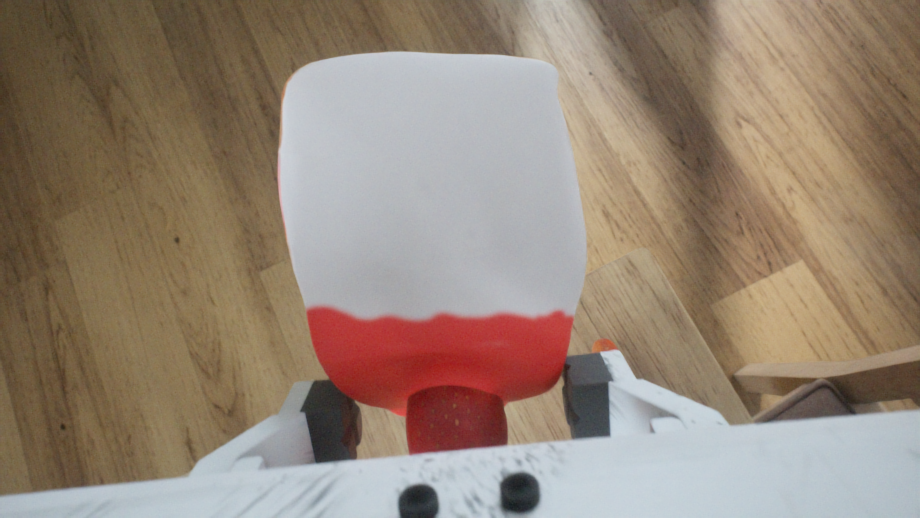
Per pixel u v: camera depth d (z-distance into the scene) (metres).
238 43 1.365
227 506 0.093
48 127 1.378
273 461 0.127
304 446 0.135
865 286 1.066
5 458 1.202
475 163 0.127
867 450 0.089
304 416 0.134
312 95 0.127
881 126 1.129
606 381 0.132
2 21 1.468
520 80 0.131
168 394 1.189
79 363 1.230
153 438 1.172
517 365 0.135
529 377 0.137
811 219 1.106
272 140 1.294
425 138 0.126
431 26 1.309
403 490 0.088
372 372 0.130
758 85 1.180
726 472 0.088
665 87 1.204
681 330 0.367
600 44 1.246
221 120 1.323
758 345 1.066
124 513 0.095
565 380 0.144
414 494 0.087
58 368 1.233
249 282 1.223
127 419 1.188
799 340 1.059
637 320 0.372
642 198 1.159
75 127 1.368
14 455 1.201
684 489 0.086
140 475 1.158
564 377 0.144
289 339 1.183
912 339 1.036
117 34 1.415
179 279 1.245
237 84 1.339
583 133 1.204
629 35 1.242
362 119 0.125
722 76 1.194
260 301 1.210
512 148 0.128
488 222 0.127
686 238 1.127
